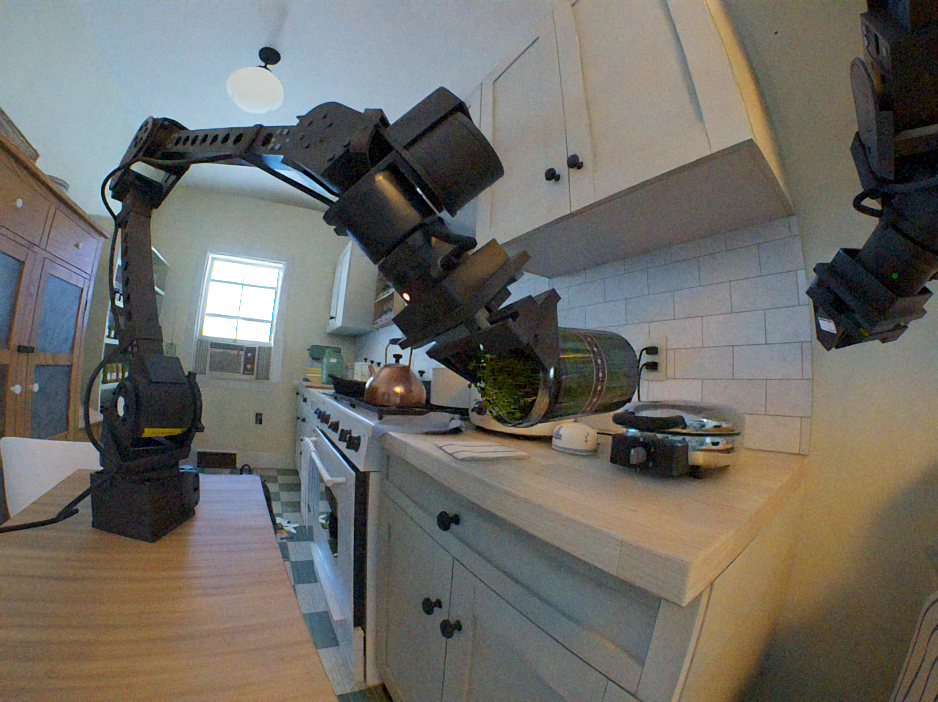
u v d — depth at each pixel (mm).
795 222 534
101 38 1104
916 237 130
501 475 442
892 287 156
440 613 559
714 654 242
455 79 1723
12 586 145
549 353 216
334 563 1029
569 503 333
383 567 832
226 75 1583
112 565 222
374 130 215
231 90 1380
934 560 210
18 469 475
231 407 3045
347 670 904
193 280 2907
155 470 311
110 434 280
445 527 526
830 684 329
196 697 130
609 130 639
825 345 227
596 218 734
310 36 1392
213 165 2538
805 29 447
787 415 536
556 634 331
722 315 684
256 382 3164
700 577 201
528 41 896
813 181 497
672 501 323
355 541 867
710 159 455
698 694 232
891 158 123
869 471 387
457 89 1804
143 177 405
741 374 634
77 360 1181
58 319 1014
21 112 828
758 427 586
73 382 1153
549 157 796
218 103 1810
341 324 2831
